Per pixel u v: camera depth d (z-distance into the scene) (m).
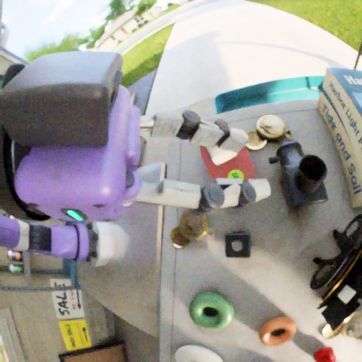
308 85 0.538
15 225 0.163
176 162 0.287
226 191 0.070
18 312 0.325
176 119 0.079
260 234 0.176
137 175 0.054
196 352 0.137
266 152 0.201
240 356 0.110
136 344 0.884
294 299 0.118
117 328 1.060
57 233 0.268
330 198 0.132
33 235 0.206
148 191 0.059
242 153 0.185
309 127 0.167
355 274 0.062
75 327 0.683
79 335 0.661
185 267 0.217
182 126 0.088
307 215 0.147
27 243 0.186
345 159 0.116
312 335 0.070
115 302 0.312
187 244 0.224
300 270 0.130
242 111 0.240
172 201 0.062
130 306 0.284
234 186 0.073
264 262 0.161
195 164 0.263
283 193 0.167
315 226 0.137
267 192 0.083
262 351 0.098
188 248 0.225
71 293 0.826
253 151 0.212
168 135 0.091
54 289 0.535
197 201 0.065
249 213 0.192
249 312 0.144
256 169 0.203
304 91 0.572
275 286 0.141
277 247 0.158
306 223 0.145
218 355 0.126
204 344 0.149
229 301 0.159
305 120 0.173
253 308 0.143
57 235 0.266
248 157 0.180
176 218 0.252
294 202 0.119
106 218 0.060
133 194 0.051
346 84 0.069
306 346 0.064
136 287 0.292
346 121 0.093
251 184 0.079
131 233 0.344
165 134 0.089
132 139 0.050
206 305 0.161
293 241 0.149
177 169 0.281
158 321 0.243
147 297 0.269
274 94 0.683
